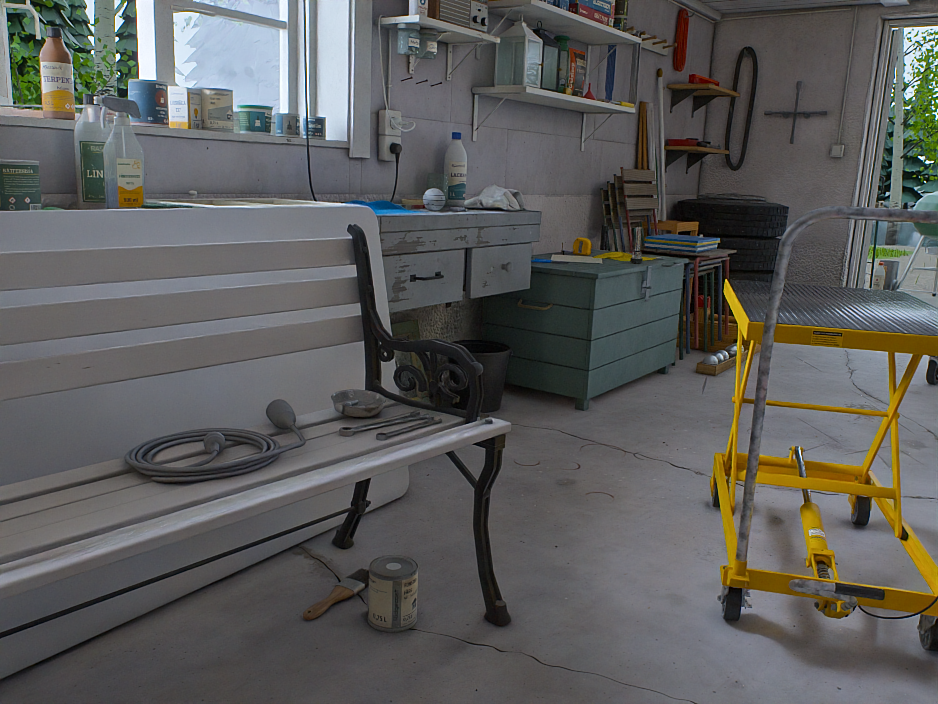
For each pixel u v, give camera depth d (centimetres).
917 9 457.9
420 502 228.3
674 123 492.7
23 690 141.6
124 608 161.7
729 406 339.2
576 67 374.1
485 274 281.8
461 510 224.2
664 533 215.3
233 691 143.8
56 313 135.0
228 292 158.9
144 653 153.6
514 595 180.5
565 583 186.8
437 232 254.9
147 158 214.5
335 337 177.9
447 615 171.3
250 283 189.0
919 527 226.4
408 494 233.5
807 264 511.2
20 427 146.6
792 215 512.0
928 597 158.1
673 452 279.4
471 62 320.9
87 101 192.0
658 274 358.6
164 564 169.0
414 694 145.1
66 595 152.4
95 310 139.7
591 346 315.4
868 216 135.4
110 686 143.6
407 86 292.8
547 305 323.2
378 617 164.1
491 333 340.4
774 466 226.9
